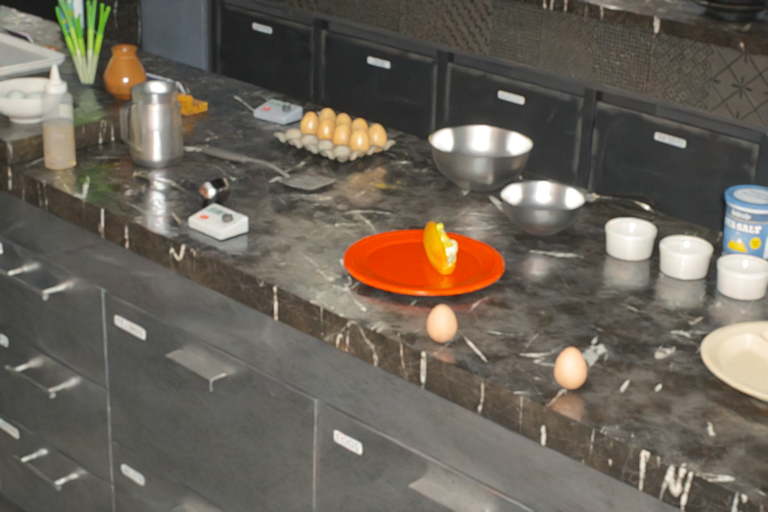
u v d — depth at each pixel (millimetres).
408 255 2298
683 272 2261
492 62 4403
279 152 2814
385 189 2627
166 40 5523
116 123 2841
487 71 4440
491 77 4414
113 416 2714
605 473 1802
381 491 2191
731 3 3863
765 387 1911
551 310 2136
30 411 2952
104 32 5498
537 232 2413
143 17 5591
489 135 2725
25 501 3079
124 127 2635
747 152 3835
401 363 2026
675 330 2083
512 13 4284
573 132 4241
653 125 4029
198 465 2545
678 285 2243
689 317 2129
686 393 1895
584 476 1877
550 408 1843
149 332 2545
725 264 2244
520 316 2112
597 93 4150
